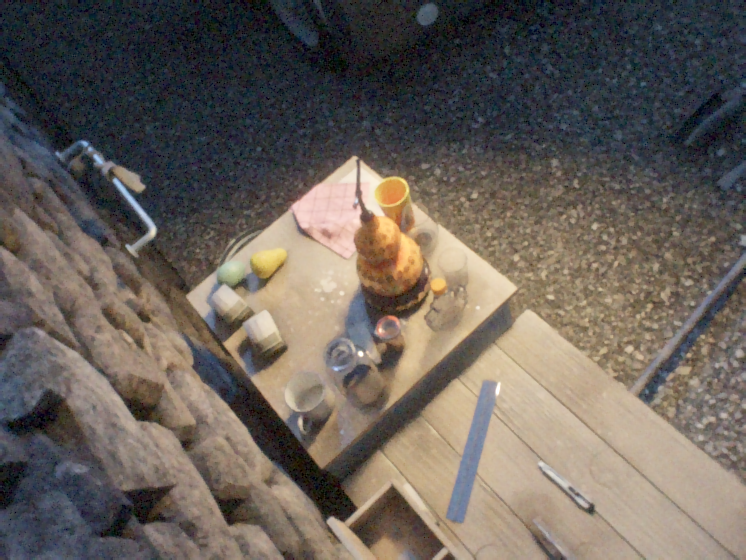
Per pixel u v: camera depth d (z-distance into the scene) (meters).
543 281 2.342
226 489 0.936
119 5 3.923
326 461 1.337
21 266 0.871
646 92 2.636
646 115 2.582
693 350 2.092
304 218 1.651
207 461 0.951
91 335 0.929
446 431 1.385
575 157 2.564
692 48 2.690
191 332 1.989
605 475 1.265
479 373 1.430
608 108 2.648
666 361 2.025
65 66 3.753
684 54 2.683
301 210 1.672
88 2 4.033
